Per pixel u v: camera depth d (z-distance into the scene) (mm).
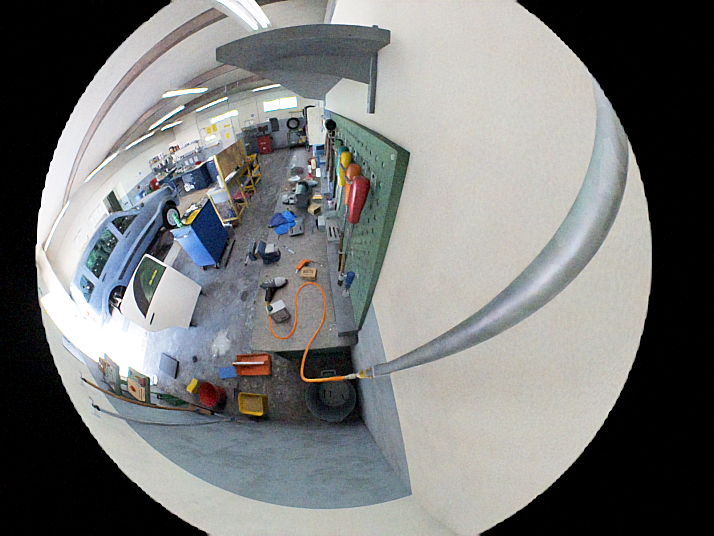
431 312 204
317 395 1338
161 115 2056
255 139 6540
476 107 77
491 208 100
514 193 75
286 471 297
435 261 190
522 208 71
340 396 1401
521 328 73
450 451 101
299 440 691
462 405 117
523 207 70
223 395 1193
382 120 264
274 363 1600
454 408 129
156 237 2321
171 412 495
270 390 1393
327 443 647
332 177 891
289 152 6495
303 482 231
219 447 349
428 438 162
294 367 1591
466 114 91
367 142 318
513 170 70
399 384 317
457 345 97
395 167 219
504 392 71
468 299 136
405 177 234
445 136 129
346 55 185
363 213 446
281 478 237
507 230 88
